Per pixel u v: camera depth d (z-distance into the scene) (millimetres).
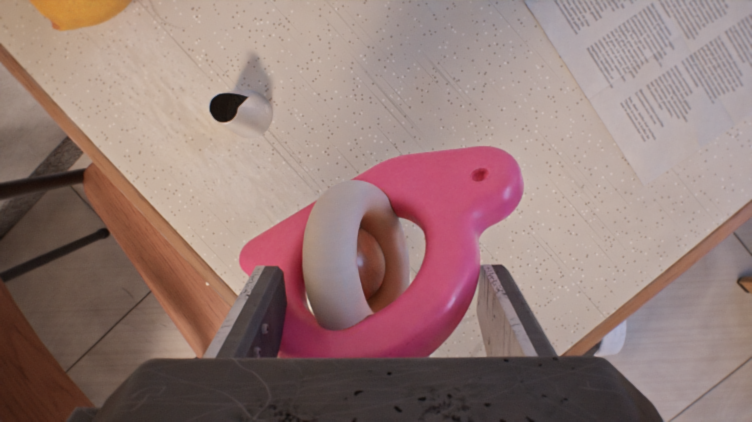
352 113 333
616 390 82
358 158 337
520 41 322
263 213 344
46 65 336
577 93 325
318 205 149
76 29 332
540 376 85
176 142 340
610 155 330
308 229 145
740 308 1097
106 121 340
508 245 341
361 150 336
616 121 326
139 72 335
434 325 132
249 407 79
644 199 333
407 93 330
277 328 143
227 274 351
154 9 328
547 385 83
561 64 323
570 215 337
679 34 317
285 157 339
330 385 83
